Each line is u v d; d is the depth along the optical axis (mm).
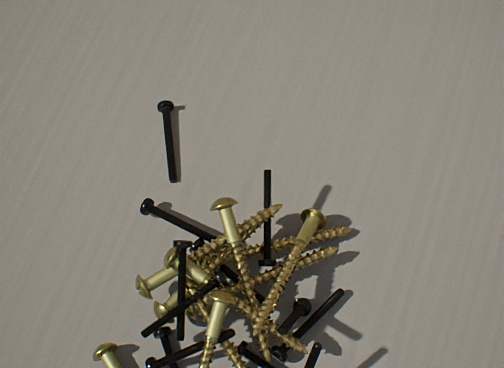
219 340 400
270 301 403
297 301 426
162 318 401
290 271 416
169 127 470
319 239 438
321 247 429
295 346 401
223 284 402
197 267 410
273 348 412
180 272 405
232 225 414
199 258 418
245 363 404
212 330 395
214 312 395
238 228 421
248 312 405
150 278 417
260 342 409
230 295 395
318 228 441
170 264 411
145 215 447
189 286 409
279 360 416
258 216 422
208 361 395
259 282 424
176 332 407
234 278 430
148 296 414
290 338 402
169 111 474
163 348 419
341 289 428
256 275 426
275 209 422
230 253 425
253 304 411
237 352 411
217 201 414
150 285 416
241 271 413
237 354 404
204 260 423
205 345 396
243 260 414
